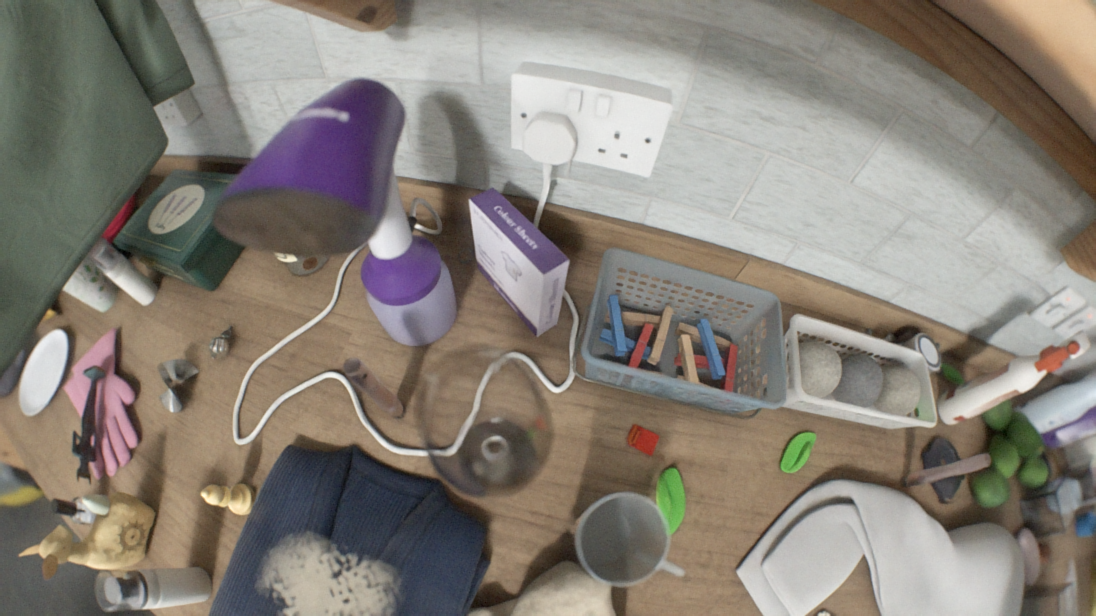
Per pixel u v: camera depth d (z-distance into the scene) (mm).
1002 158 204
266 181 160
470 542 306
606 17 265
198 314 431
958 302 374
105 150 237
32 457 277
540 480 361
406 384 404
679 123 335
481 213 373
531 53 310
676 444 383
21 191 163
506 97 359
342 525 303
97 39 176
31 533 737
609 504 350
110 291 420
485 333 441
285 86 385
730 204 399
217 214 168
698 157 361
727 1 223
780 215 386
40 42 122
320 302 451
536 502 349
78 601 676
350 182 172
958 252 315
